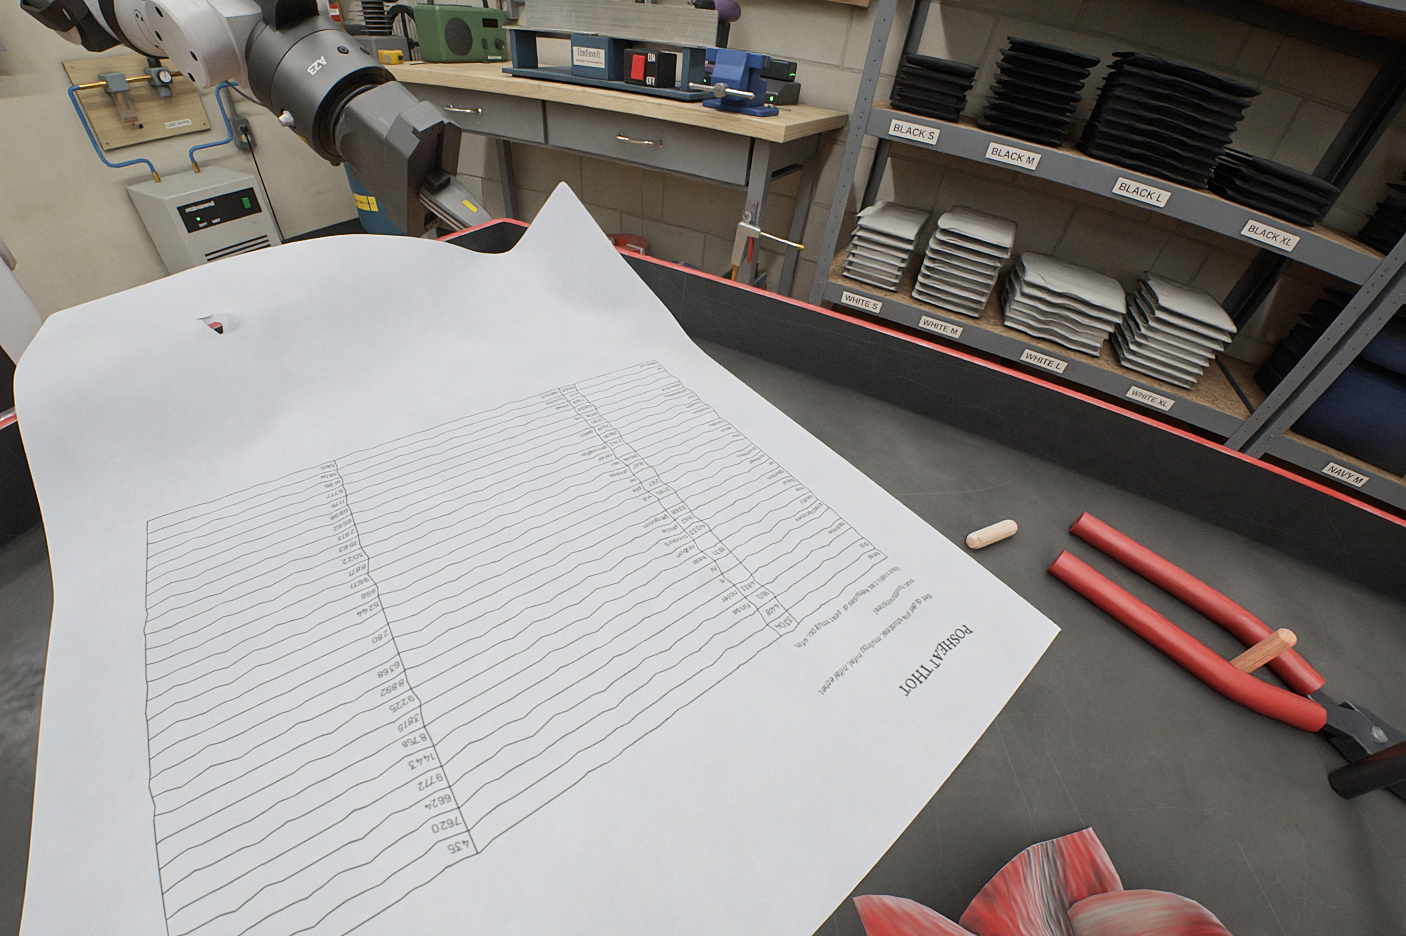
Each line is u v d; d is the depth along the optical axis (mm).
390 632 168
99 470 176
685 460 252
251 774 129
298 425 233
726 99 1136
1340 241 857
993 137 1005
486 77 1287
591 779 143
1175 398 1135
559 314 342
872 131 1099
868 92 1053
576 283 344
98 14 346
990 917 101
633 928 118
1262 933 122
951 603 205
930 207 1551
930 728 165
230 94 1815
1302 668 182
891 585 209
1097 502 267
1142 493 268
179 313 209
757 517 229
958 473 271
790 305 297
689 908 123
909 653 186
